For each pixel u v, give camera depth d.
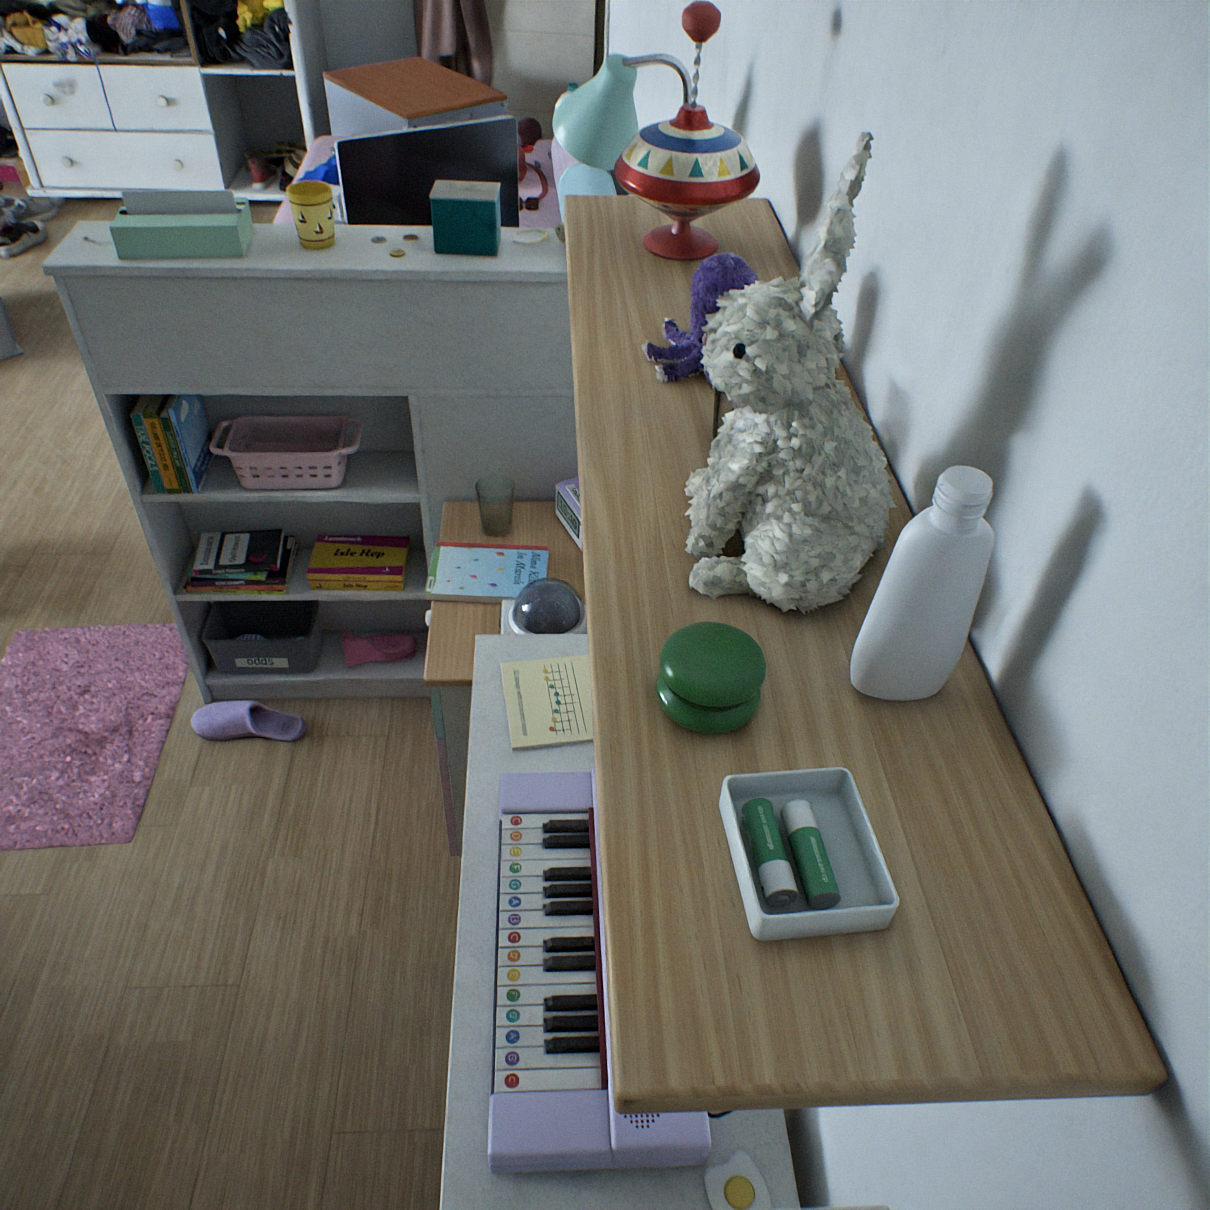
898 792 0.482
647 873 0.444
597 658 0.542
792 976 0.411
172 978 1.714
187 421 1.744
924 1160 0.643
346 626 2.238
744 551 0.615
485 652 1.369
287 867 1.883
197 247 1.512
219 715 2.087
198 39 3.780
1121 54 0.418
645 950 0.417
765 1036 0.392
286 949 1.761
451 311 1.578
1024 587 0.505
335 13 4.156
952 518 0.446
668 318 0.812
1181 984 0.383
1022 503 0.507
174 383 1.642
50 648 2.277
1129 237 0.413
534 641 1.388
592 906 1.033
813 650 0.553
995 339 0.535
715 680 0.484
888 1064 0.385
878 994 0.406
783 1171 0.898
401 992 1.710
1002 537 0.529
